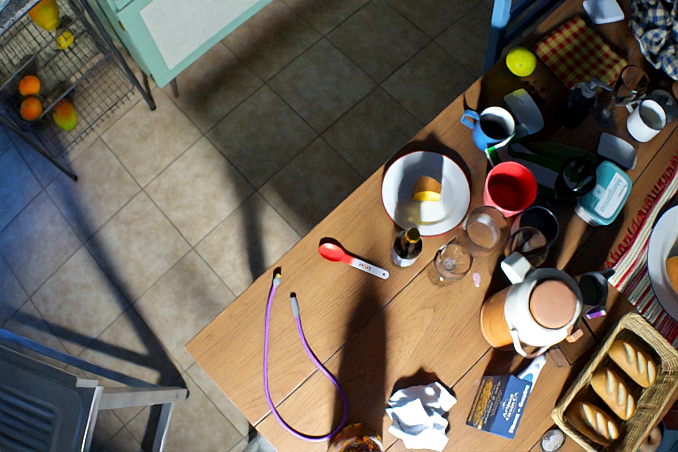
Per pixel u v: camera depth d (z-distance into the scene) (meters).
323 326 1.171
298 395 1.139
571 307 0.878
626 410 1.059
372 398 1.134
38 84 1.730
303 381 1.147
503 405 0.923
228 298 1.964
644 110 1.245
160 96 2.155
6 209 2.063
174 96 2.141
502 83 1.292
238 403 1.137
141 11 1.577
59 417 1.063
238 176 2.067
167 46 1.807
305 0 2.243
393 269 1.195
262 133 2.104
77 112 2.152
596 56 1.299
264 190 2.052
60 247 2.021
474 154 1.251
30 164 2.105
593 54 1.301
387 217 1.221
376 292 1.185
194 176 2.072
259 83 2.154
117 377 1.743
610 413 1.102
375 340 1.161
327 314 1.176
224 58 2.186
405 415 1.079
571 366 1.135
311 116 2.116
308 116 2.116
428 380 1.139
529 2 1.415
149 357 1.920
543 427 1.107
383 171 1.246
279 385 1.144
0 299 1.978
